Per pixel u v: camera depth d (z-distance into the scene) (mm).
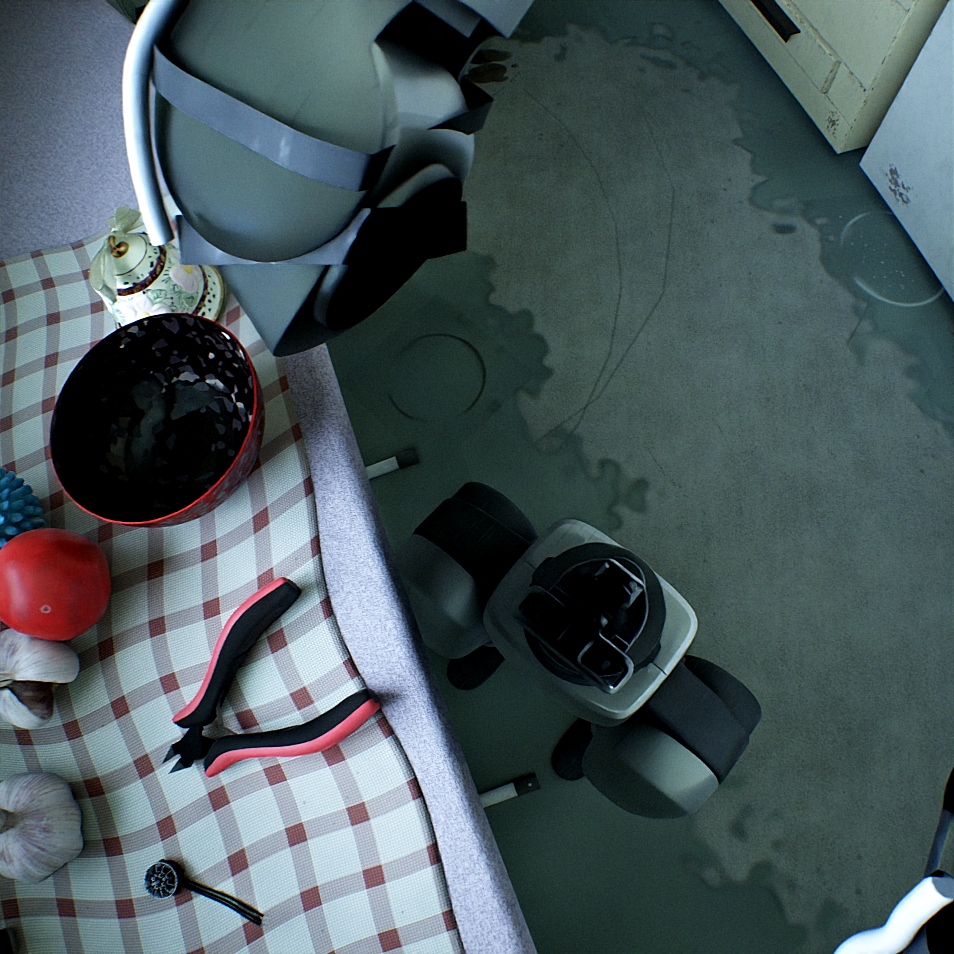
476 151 1577
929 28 1169
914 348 1345
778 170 1509
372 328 1439
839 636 1178
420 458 1339
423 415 1367
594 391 1360
